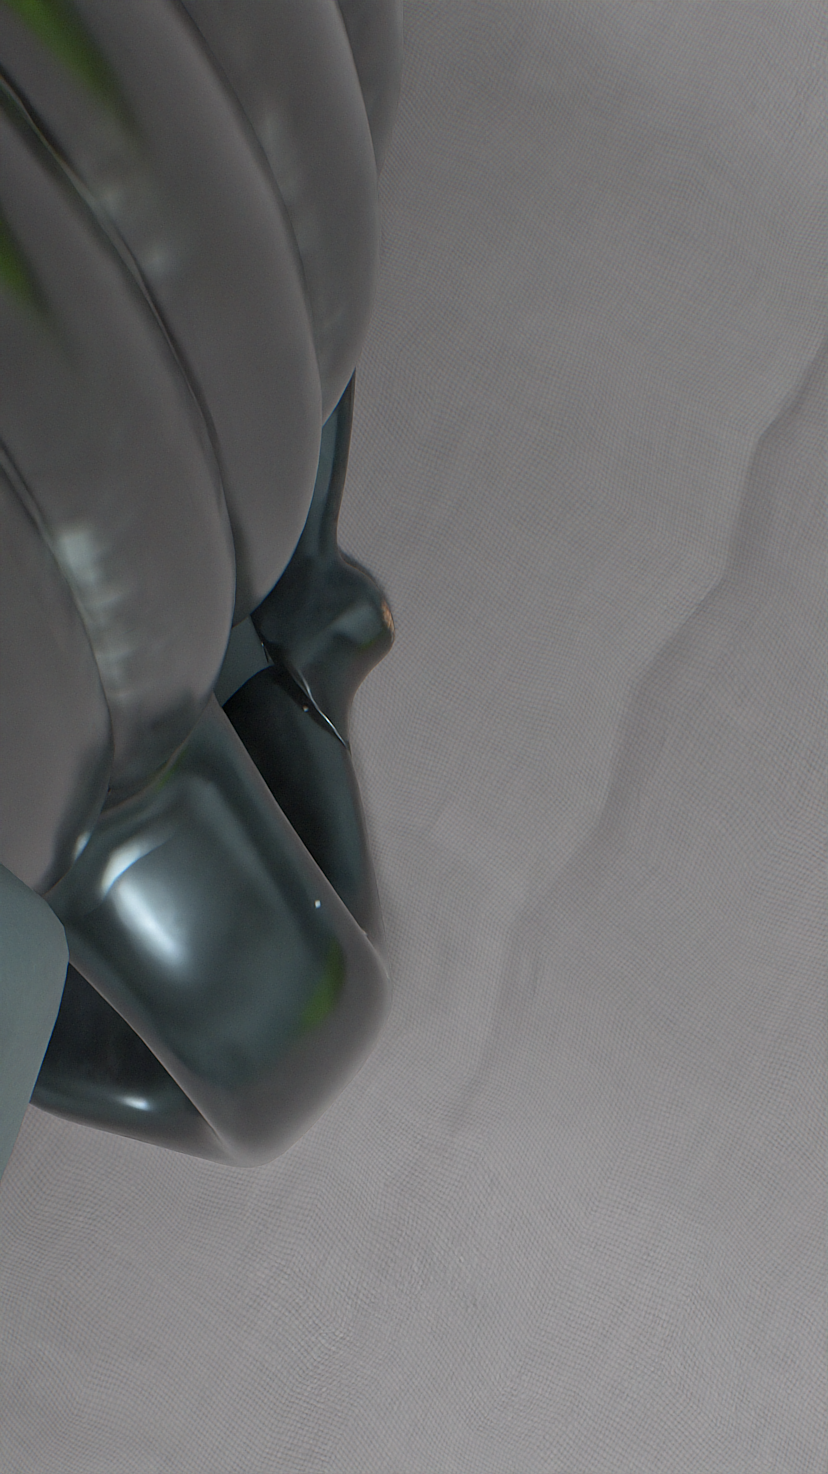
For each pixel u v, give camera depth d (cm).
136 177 12.2
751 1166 19.1
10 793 13.8
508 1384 19.0
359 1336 19.0
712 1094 19.1
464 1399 18.9
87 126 11.8
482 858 19.2
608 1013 19.2
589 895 19.2
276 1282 19.0
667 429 19.5
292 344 13.9
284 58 13.1
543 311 19.6
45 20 11.3
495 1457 18.9
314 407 14.5
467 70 19.7
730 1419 19.0
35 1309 19.0
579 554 19.4
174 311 13.0
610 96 19.7
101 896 16.4
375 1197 19.0
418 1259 19.0
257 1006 16.7
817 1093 19.1
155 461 13.1
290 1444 18.9
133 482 13.0
